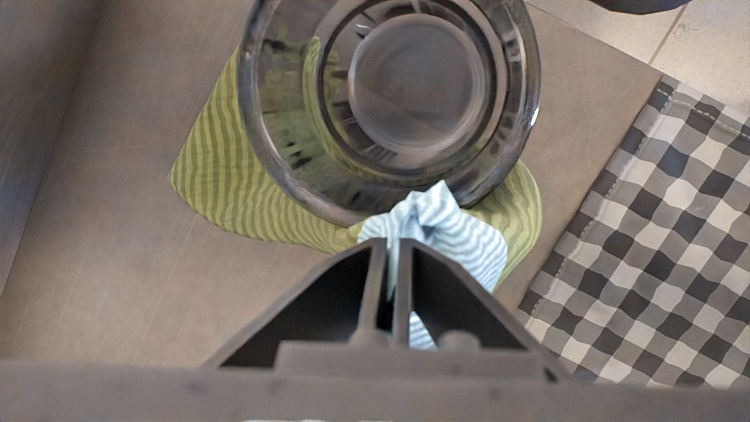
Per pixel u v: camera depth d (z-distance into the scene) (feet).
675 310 0.884
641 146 0.841
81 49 0.922
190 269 0.992
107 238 1.003
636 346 0.904
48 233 1.018
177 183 0.881
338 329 0.368
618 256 0.879
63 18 0.849
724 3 3.398
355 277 0.360
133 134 0.956
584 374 0.926
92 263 1.018
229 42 0.900
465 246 0.396
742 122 0.815
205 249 0.980
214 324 1.008
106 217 0.995
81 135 0.970
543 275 0.901
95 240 1.008
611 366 0.917
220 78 0.863
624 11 3.448
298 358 0.169
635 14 3.459
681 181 0.843
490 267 0.436
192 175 0.871
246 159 0.876
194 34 0.906
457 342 0.172
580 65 0.833
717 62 3.469
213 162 0.871
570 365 0.926
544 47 0.835
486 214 0.476
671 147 0.836
